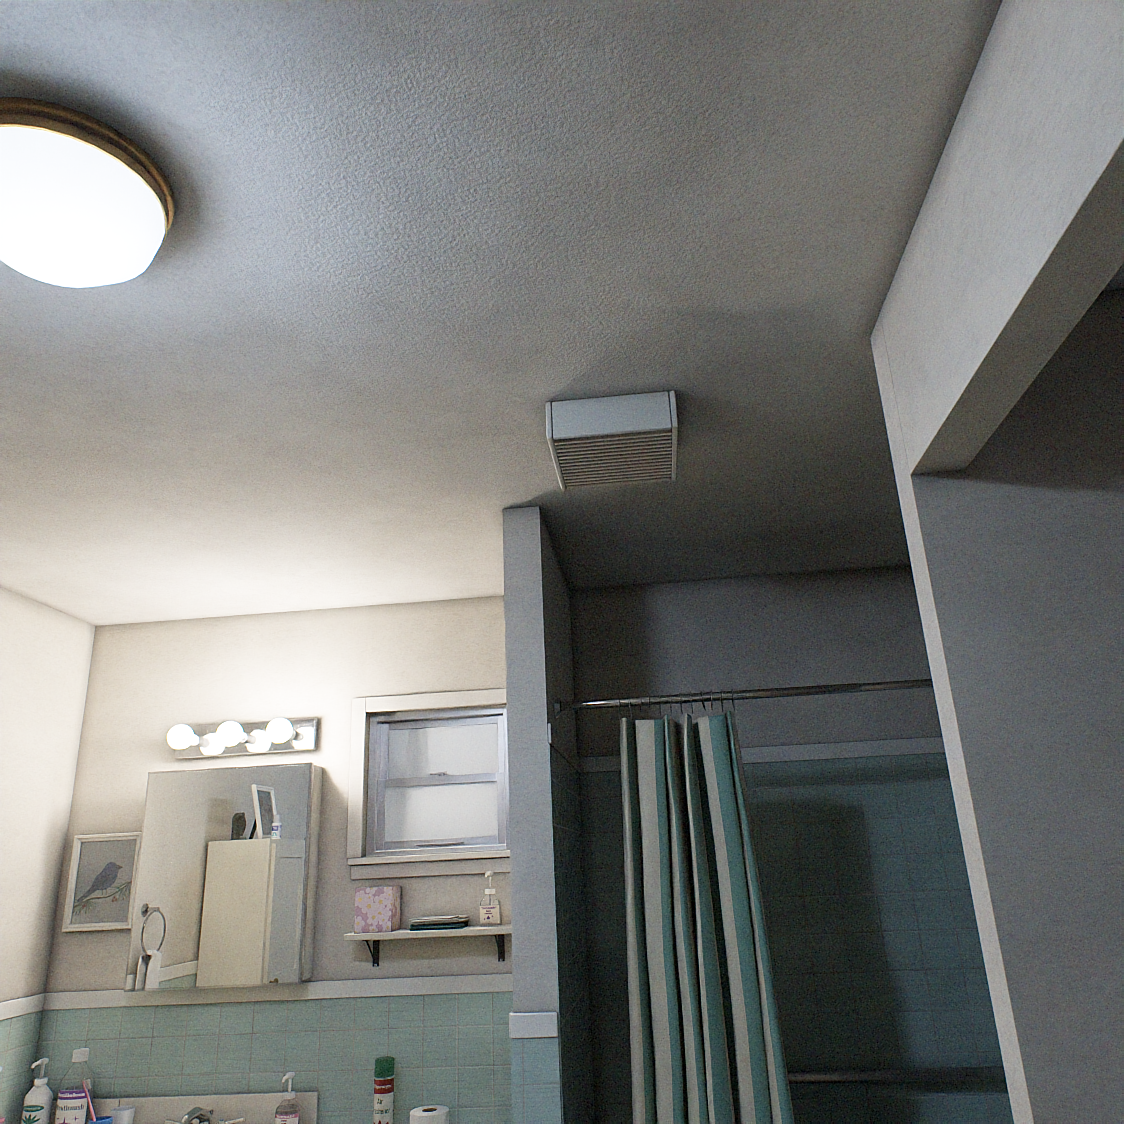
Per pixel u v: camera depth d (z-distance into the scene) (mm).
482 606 3108
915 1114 2489
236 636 3168
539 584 2288
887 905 2666
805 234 1374
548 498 2311
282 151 1170
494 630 3075
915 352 1403
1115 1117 1166
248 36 1010
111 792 3032
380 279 1430
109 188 1120
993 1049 2520
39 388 1695
